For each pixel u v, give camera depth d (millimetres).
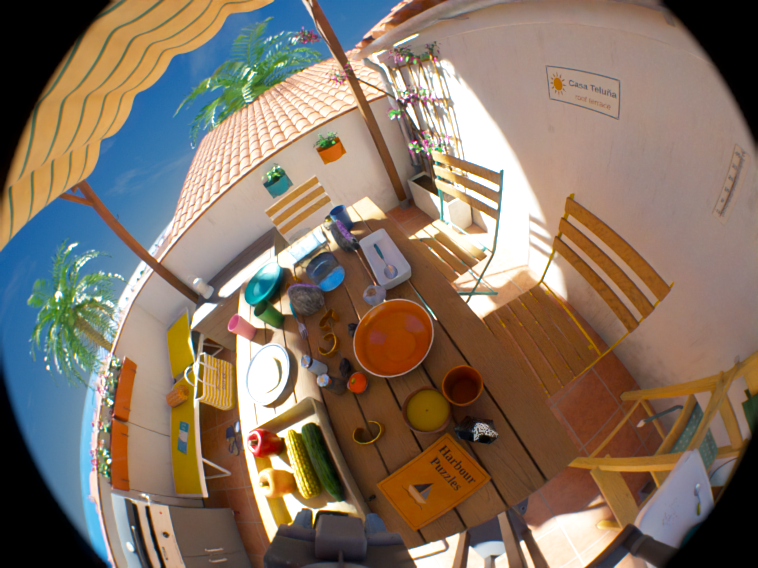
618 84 217
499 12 317
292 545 71
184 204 2842
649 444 388
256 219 1709
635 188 388
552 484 582
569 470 583
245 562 475
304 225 1956
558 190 760
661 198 299
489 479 288
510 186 1060
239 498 945
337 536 77
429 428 358
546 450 283
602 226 403
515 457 303
